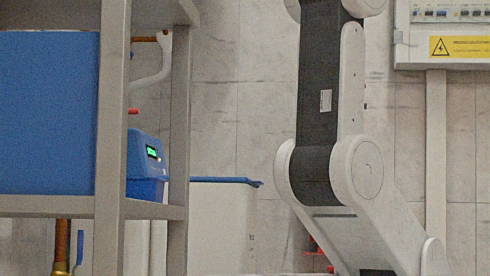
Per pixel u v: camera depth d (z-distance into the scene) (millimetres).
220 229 2481
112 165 1318
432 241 2264
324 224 2237
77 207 1319
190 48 1865
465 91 3109
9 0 1695
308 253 2920
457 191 3082
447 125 3105
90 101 1373
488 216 3065
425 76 3126
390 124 3123
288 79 3168
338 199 2107
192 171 3170
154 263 2492
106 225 1311
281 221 3127
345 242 2257
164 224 2496
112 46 1334
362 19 2213
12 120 1380
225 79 3189
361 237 2213
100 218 1313
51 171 1368
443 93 3081
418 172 3099
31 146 1374
